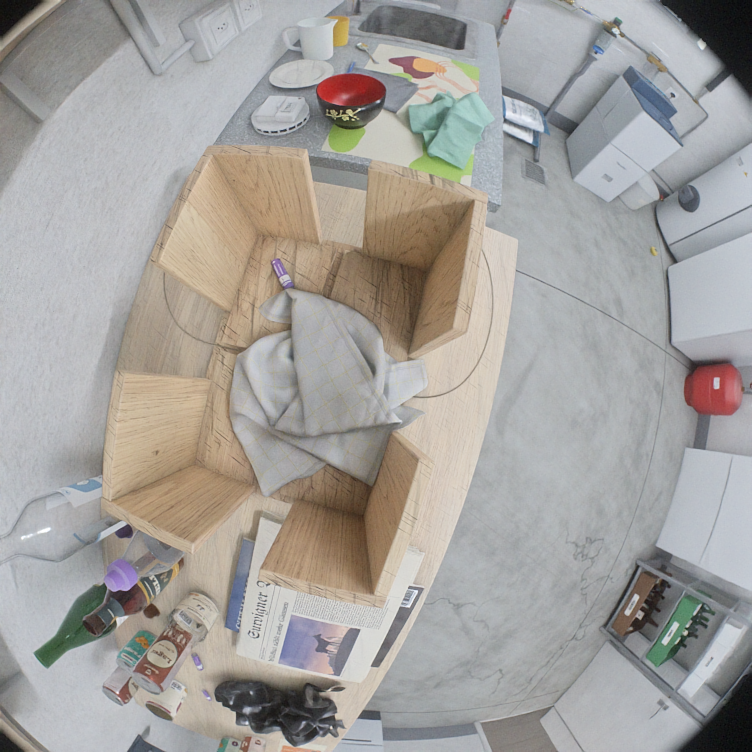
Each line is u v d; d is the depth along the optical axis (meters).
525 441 1.317
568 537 1.304
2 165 0.096
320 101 0.378
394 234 0.335
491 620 1.291
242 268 0.401
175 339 0.423
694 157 0.696
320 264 0.410
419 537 0.417
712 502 0.897
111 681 0.268
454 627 1.291
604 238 1.347
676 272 1.205
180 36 0.192
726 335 0.792
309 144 0.453
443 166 0.451
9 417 0.213
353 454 0.399
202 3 0.158
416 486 0.220
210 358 0.423
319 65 0.449
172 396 0.311
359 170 0.472
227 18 0.205
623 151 0.886
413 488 0.220
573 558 1.300
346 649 0.394
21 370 0.227
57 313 0.272
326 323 0.391
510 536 1.305
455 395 0.422
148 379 0.258
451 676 1.278
